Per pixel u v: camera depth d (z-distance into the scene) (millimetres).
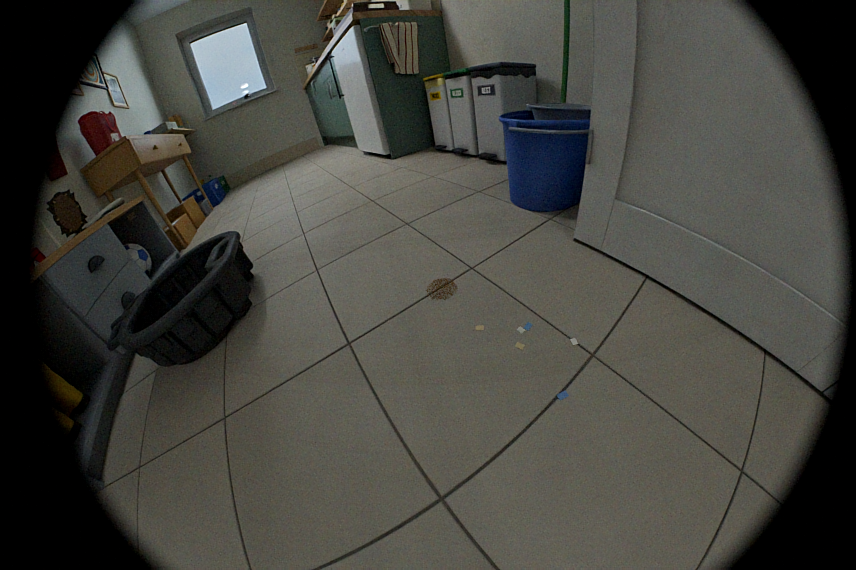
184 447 269
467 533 195
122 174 673
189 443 276
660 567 104
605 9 217
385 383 362
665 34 181
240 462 263
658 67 222
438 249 611
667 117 256
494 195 807
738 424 179
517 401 310
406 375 368
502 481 234
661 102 250
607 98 315
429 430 298
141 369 418
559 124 486
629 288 417
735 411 193
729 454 159
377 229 746
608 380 300
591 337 360
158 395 354
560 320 397
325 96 1959
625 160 358
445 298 482
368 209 883
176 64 1365
